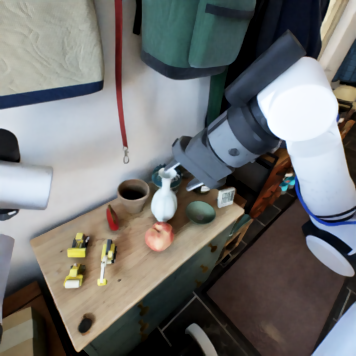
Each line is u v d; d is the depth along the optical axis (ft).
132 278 1.970
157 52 1.651
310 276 4.471
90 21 1.244
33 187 0.905
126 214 2.520
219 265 4.474
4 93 1.155
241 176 4.155
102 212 2.507
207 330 3.576
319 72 0.772
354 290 4.354
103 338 1.917
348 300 4.189
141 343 3.356
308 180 1.009
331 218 1.076
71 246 2.148
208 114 2.883
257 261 4.609
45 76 1.242
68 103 1.744
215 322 3.676
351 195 1.003
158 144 2.790
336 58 5.777
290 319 3.810
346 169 0.964
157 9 1.474
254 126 0.893
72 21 1.185
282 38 0.748
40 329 2.020
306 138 0.772
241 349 3.430
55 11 1.108
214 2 1.311
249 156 1.002
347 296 4.252
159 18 1.498
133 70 1.969
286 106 0.725
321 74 0.762
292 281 4.350
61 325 3.262
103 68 1.459
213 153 1.094
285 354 3.416
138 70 2.003
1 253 0.748
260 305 3.939
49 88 1.290
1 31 1.010
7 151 0.870
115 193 2.757
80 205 2.462
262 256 4.713
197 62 1.569
